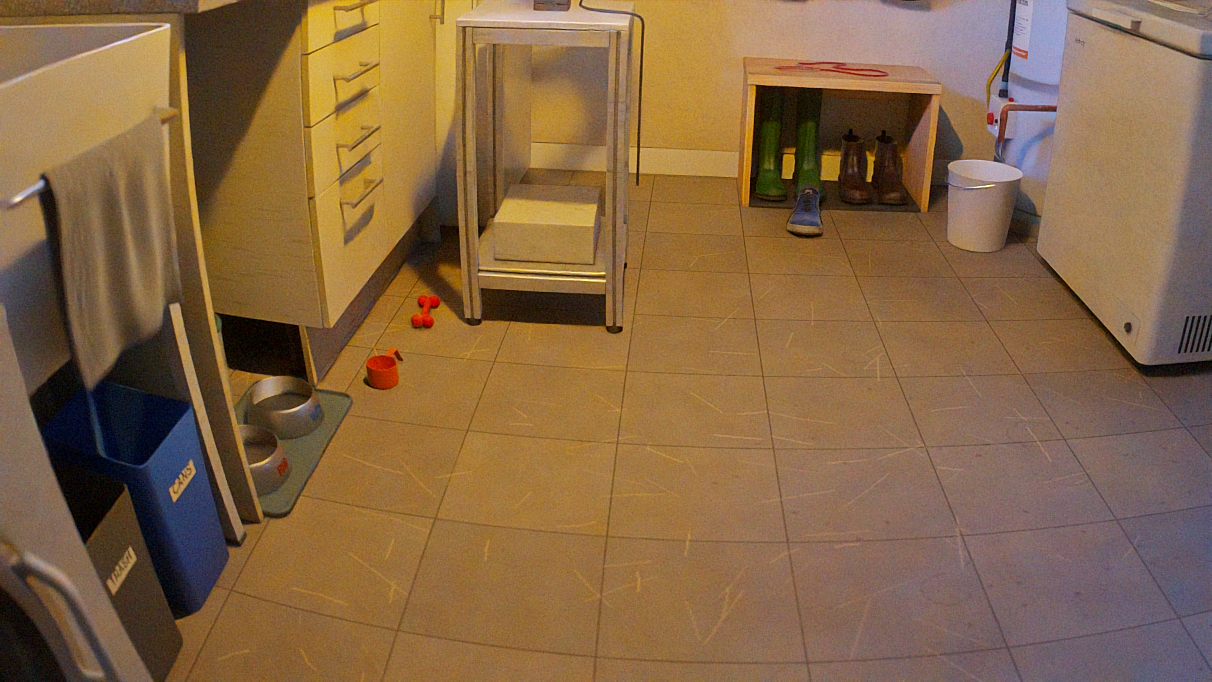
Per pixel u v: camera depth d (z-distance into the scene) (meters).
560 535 1.412
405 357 1.933
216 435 1.201
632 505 1.528
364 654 1.027
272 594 1.088
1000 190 2.867
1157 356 2.085
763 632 1.232
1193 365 2.175
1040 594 1.335
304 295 1.679
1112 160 2.341
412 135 2.322
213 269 1.643
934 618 1.281
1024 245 3.021
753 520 1.521
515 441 1.678
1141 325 2.104
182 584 0.960
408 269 2.412
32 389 0.659
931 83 3.190
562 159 3.463
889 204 3.324
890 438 1.826
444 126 2.604
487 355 2.004
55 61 0.992
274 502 1.312
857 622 1.268
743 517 1.527
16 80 0.644
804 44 3.459
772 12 3.418
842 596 1.330
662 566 1.369
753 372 2.069
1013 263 2.853
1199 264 2.037
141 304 0.830
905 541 1.484
